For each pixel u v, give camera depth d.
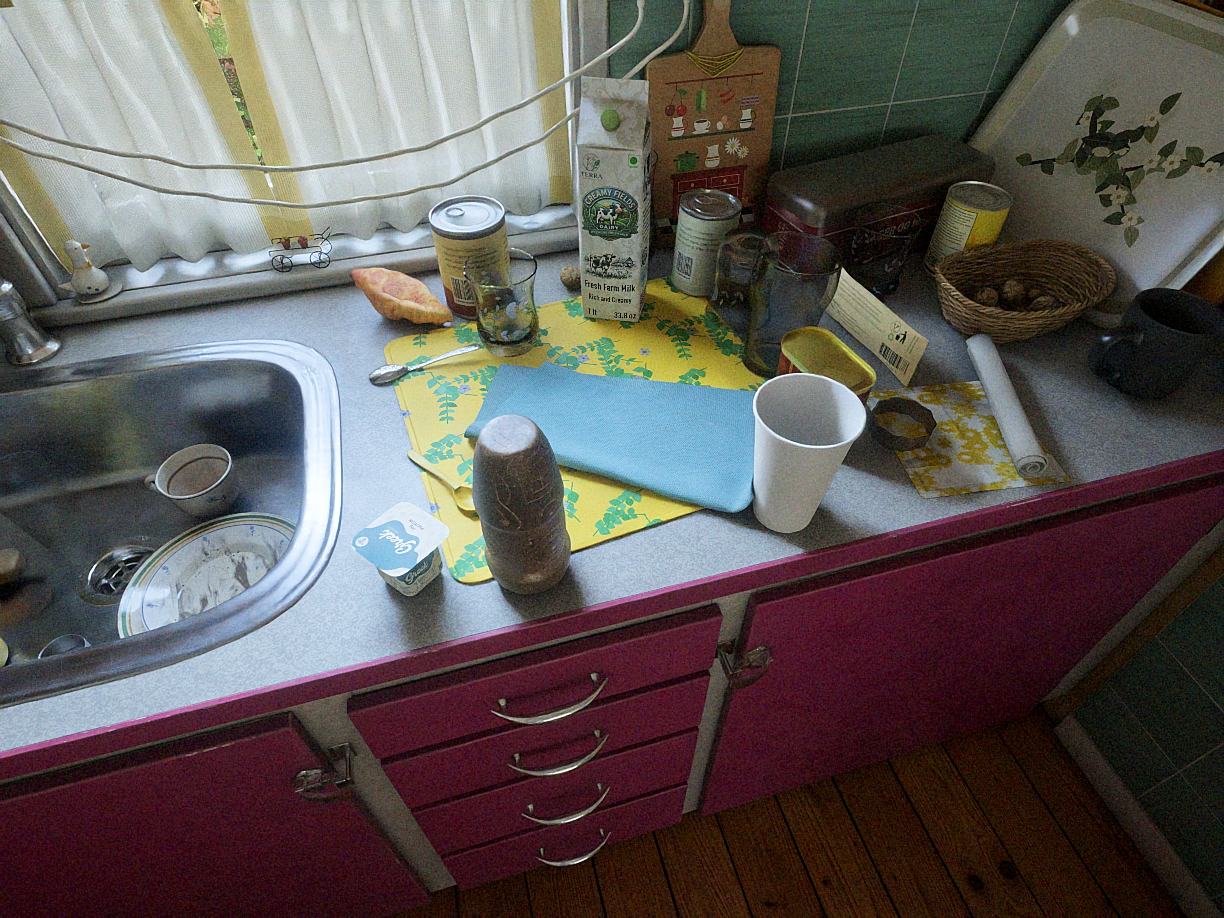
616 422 0.745
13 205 0.795
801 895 1.164
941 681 0.996
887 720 1.055
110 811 0.617
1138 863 1.196
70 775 0.575
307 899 0.907
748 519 0.662
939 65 0.963
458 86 0.854
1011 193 0.985
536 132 0.926
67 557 0.813
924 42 0.934
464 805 0.831
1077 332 0.859
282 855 0.786
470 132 0.886
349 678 0.565
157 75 0.768
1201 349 0.711
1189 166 0.799
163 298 0.874
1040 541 0.758
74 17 0.697
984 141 1.021
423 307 0.846
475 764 0.758
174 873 0.742
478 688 0.644
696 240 0.853
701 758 0.995
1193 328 0.758
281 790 0.677
